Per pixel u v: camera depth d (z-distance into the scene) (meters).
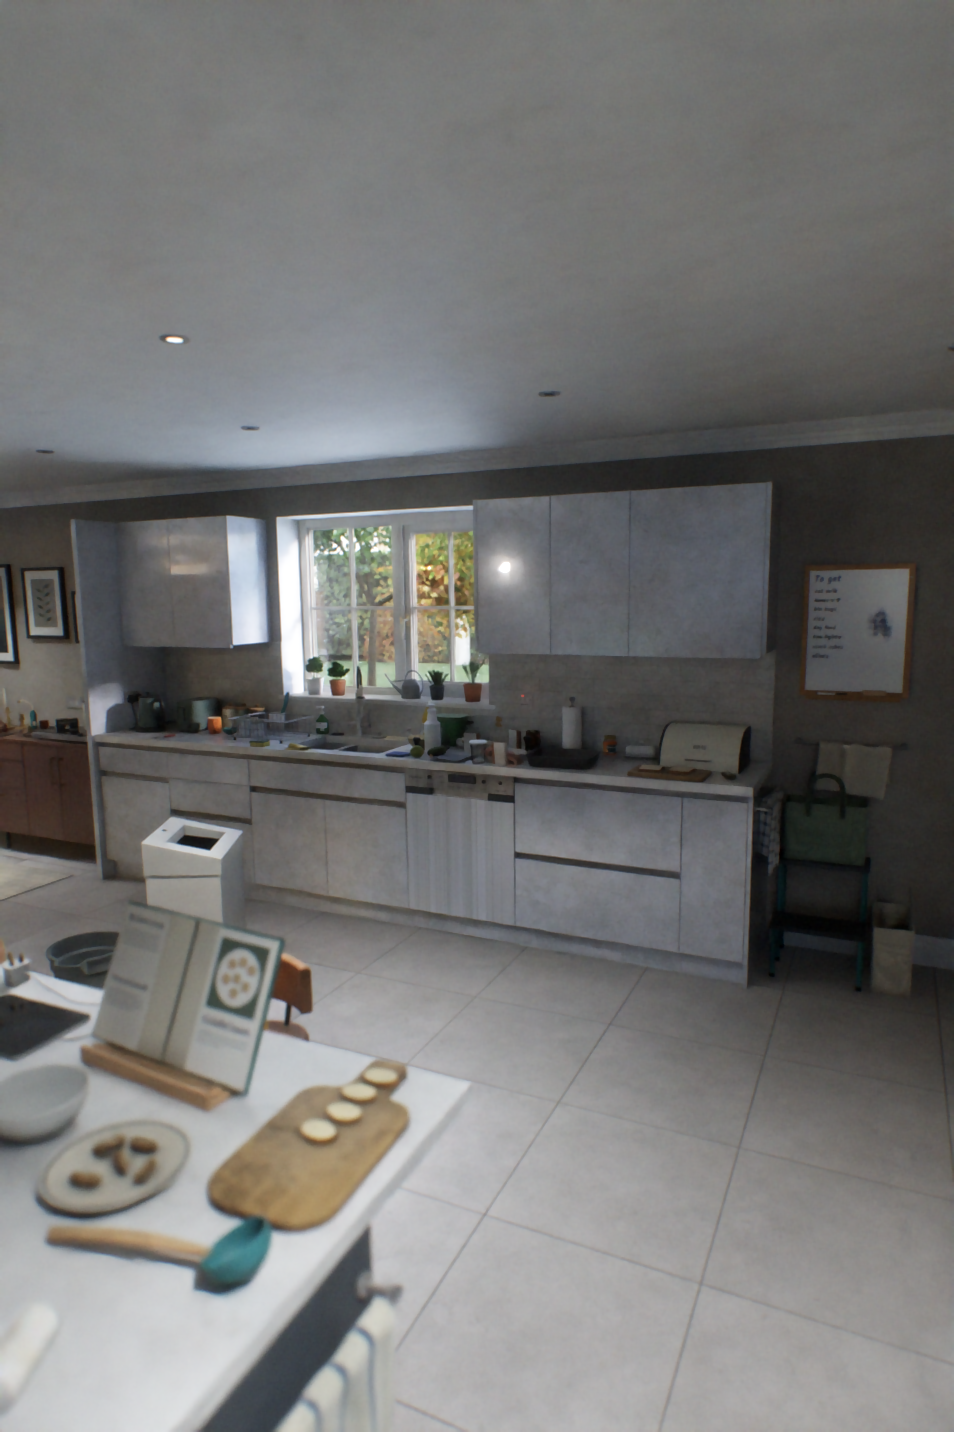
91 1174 1.214
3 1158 1.290
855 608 3.979
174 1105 1.418
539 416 3.682
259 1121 1.372
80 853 6.004
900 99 1.323
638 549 4.024
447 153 1.469
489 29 1.147
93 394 3.181
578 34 1.159
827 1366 1.974
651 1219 2.442
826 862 3.986
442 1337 2.064
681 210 1.701
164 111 1.331
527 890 4.227
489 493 4.674
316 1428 0.998
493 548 4.330
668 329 2.476
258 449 4.426
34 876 5.502
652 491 3.961
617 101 1.319
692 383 3.128
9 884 5.354
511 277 2.051
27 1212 1.176
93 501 5.900
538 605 4.269
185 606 5.226
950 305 2.296
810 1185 2.573
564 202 1.659
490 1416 1.864
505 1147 2.767
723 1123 2.877
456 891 4.397
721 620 3.909
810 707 4.129
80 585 5.177
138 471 5.149
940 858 3.979
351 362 2.786
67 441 4.131
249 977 1.472
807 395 3.346
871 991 3.792
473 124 1.379
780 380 3.100
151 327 2.398
